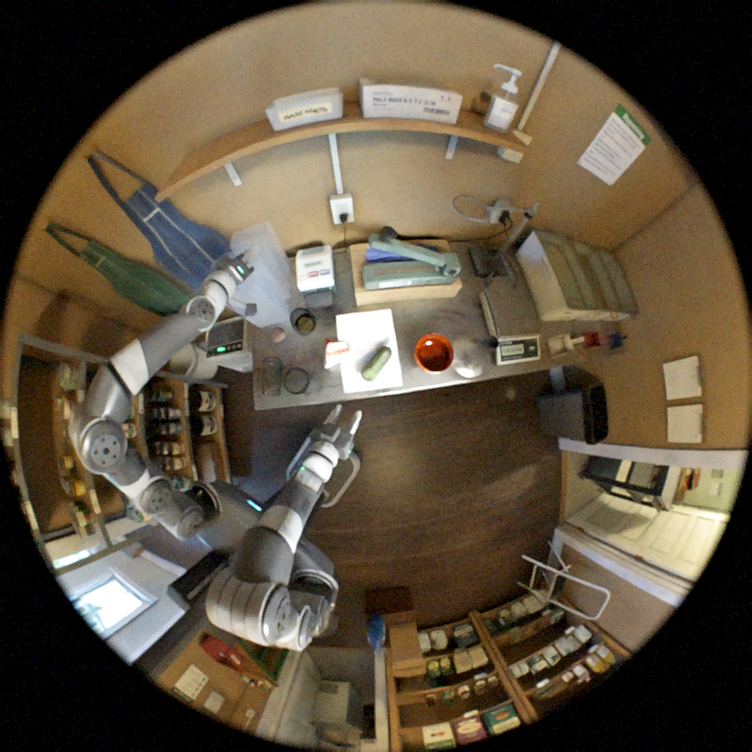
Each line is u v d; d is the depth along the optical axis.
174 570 1.162
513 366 0.781
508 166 0.437
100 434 0.118
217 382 1.471
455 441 1.573
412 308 0.808
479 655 0.687
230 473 1.415
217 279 0.313
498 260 0.831
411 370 0.773
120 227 0.293
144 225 0.361
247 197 0.491
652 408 0.615
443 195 0.616
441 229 0.811
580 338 0.750
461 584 1.364
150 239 0.426
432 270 0.676
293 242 0.780
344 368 0.771
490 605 1.295
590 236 0.682
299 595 0.308
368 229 0.785
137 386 0.187
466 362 0.739
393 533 1.459
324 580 0.383
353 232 0.792
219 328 1.173
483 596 1.325
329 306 0.805
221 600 0.106
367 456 1.551
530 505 1.483
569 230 0.691
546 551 1.389
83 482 0.256
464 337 0.776
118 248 0.362
